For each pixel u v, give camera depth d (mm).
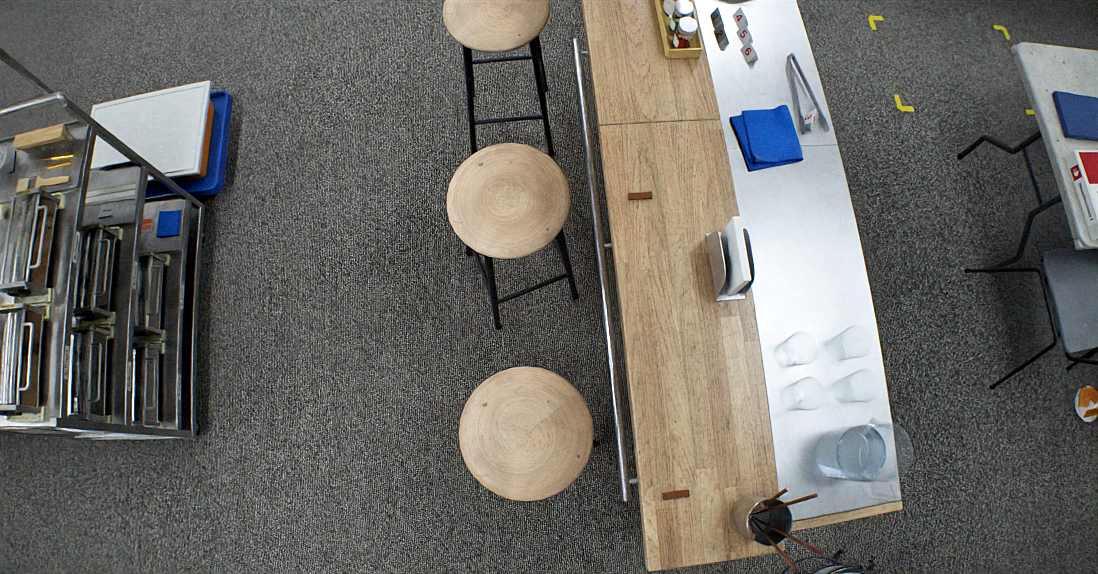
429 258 2342
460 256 2346
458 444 2183
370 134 2463
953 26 2675
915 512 2135
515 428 1478
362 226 2369
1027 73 1769
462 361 2253
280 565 2060
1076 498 2138
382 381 2230
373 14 2608
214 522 2088
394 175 2420
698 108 1340
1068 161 1677
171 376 1983
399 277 2323
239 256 2333
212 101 2357
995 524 2119
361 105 2495
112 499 2089
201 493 2112
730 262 1196
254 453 2155
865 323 1386
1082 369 2272
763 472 1159
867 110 2535
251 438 2168
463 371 2245
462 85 2520
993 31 2682
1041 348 2293
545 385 1502
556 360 2260
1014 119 2558
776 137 1484
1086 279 1899
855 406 1340
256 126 2471
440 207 2391
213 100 2358
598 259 2130
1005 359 2280
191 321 2132
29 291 1368
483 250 1584
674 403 1189
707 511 1141
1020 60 1788
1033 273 2373
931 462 2181
